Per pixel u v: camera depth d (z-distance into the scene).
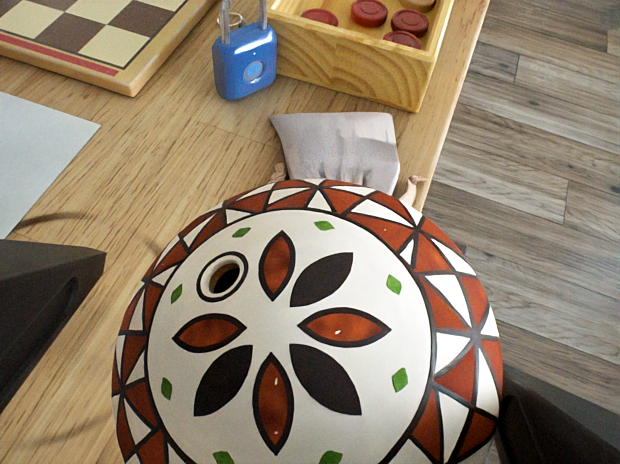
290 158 0.293
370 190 0.106
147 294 0.098
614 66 1.636
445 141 1.370
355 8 0.377
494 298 1.111
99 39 0.339
